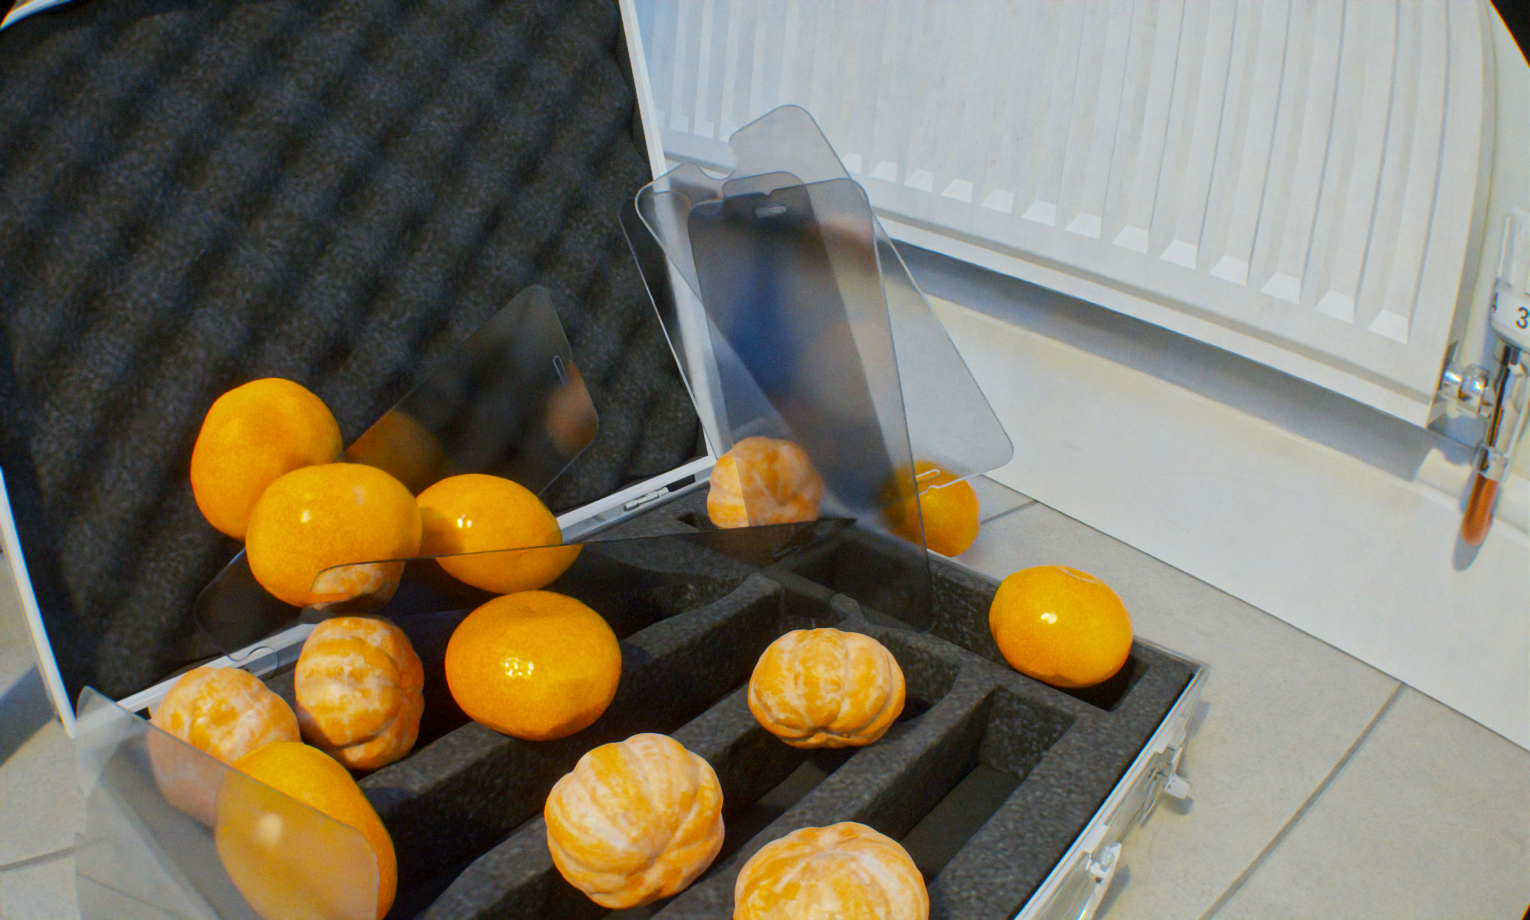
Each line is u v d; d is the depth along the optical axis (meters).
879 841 0.322
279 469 0.389
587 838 0.320
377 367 0.485
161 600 0.402
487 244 0.540
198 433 0.417
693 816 0.333
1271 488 0.638
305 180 0.459
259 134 0.437
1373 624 0.599
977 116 0.675
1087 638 0.455
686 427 0.643
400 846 0.375
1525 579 0.511
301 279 0.459
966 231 0.697
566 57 0.572
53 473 0.365
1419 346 0.486
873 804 0.397
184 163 0.409
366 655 0.371
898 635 0.500
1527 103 0.447
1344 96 0.483
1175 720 0.451
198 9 0.405
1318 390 0.610
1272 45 0.512
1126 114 0.588
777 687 0.398
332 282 0.471
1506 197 0.485
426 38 0.502
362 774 0.428
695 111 0.873
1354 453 0.593
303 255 0.458
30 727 0.439
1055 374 0.747
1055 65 0.621
